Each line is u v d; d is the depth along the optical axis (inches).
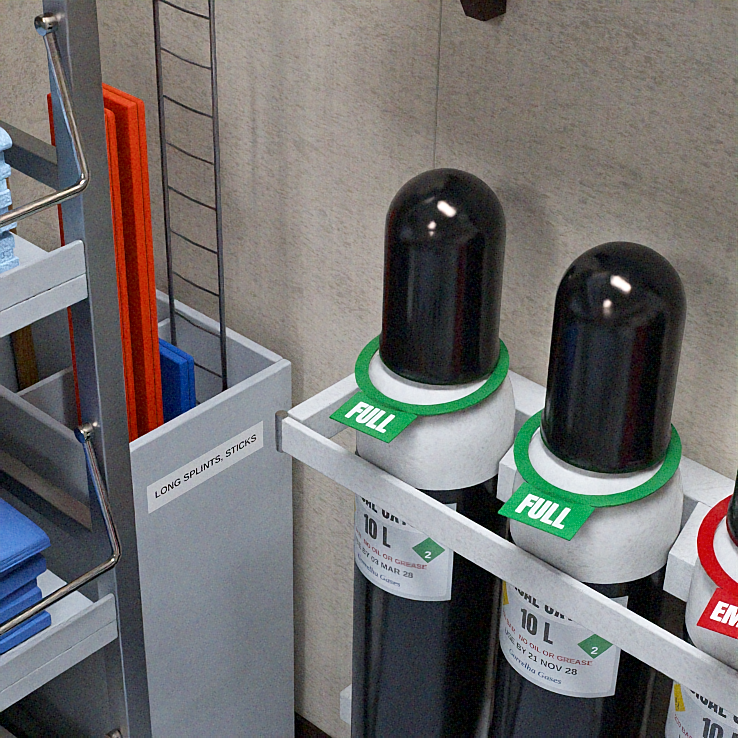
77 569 66.74
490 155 56.66
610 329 47.21
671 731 51.72
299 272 66.57
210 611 70.28
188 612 69.11
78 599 62.17
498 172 56.72
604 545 50.51
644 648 49.28
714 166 50.35
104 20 68.84
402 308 52.77
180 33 65.69
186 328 71.19
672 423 55.81
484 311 52.79
